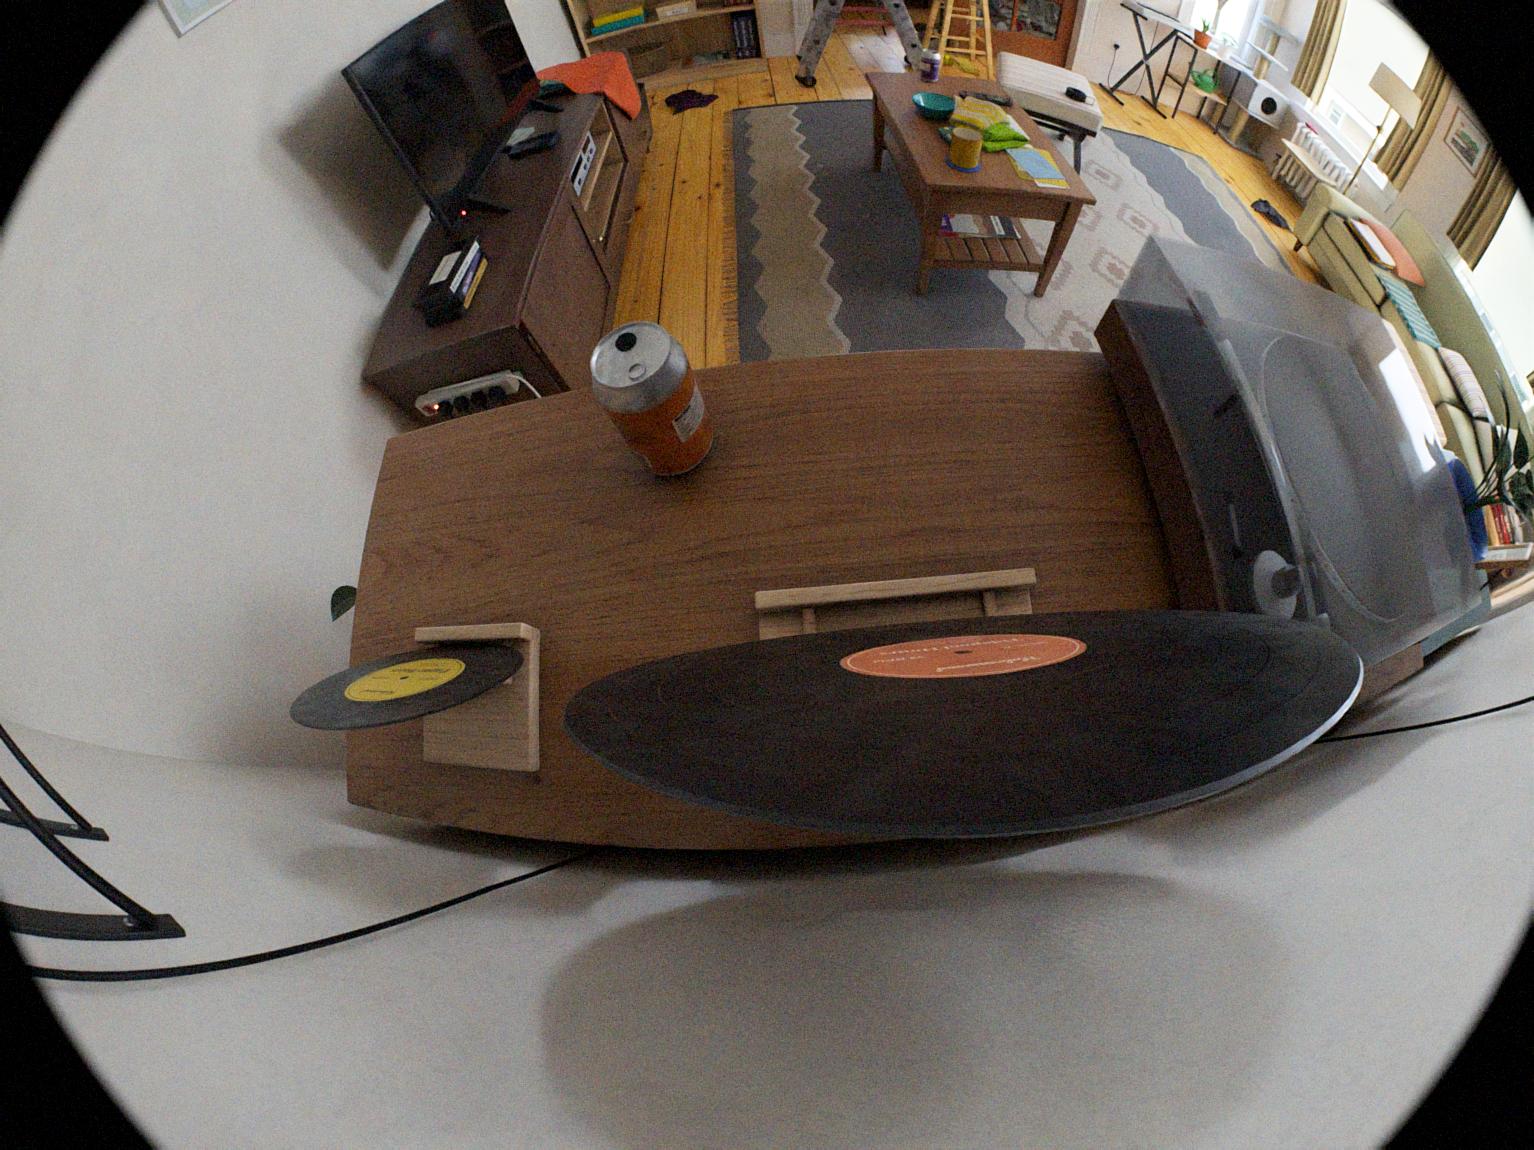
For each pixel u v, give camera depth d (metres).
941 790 0.073
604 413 0.442
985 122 1.030
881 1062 0.108
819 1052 0.117
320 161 0.604
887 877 0.310
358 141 0.696
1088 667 0.139
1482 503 0.185
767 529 0.394
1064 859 0.272
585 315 1.202
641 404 0.312
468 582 0.410
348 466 0.888
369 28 0.526
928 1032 0.120
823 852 0.400
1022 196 1.048
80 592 0.241
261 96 0.347
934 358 0.424
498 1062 0.096
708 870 0.359
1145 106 1.901
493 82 0.883
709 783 0.086
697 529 0.400
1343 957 0.054
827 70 2.049
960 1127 0.070
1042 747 0.083
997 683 0.138
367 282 0.875
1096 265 1.438
